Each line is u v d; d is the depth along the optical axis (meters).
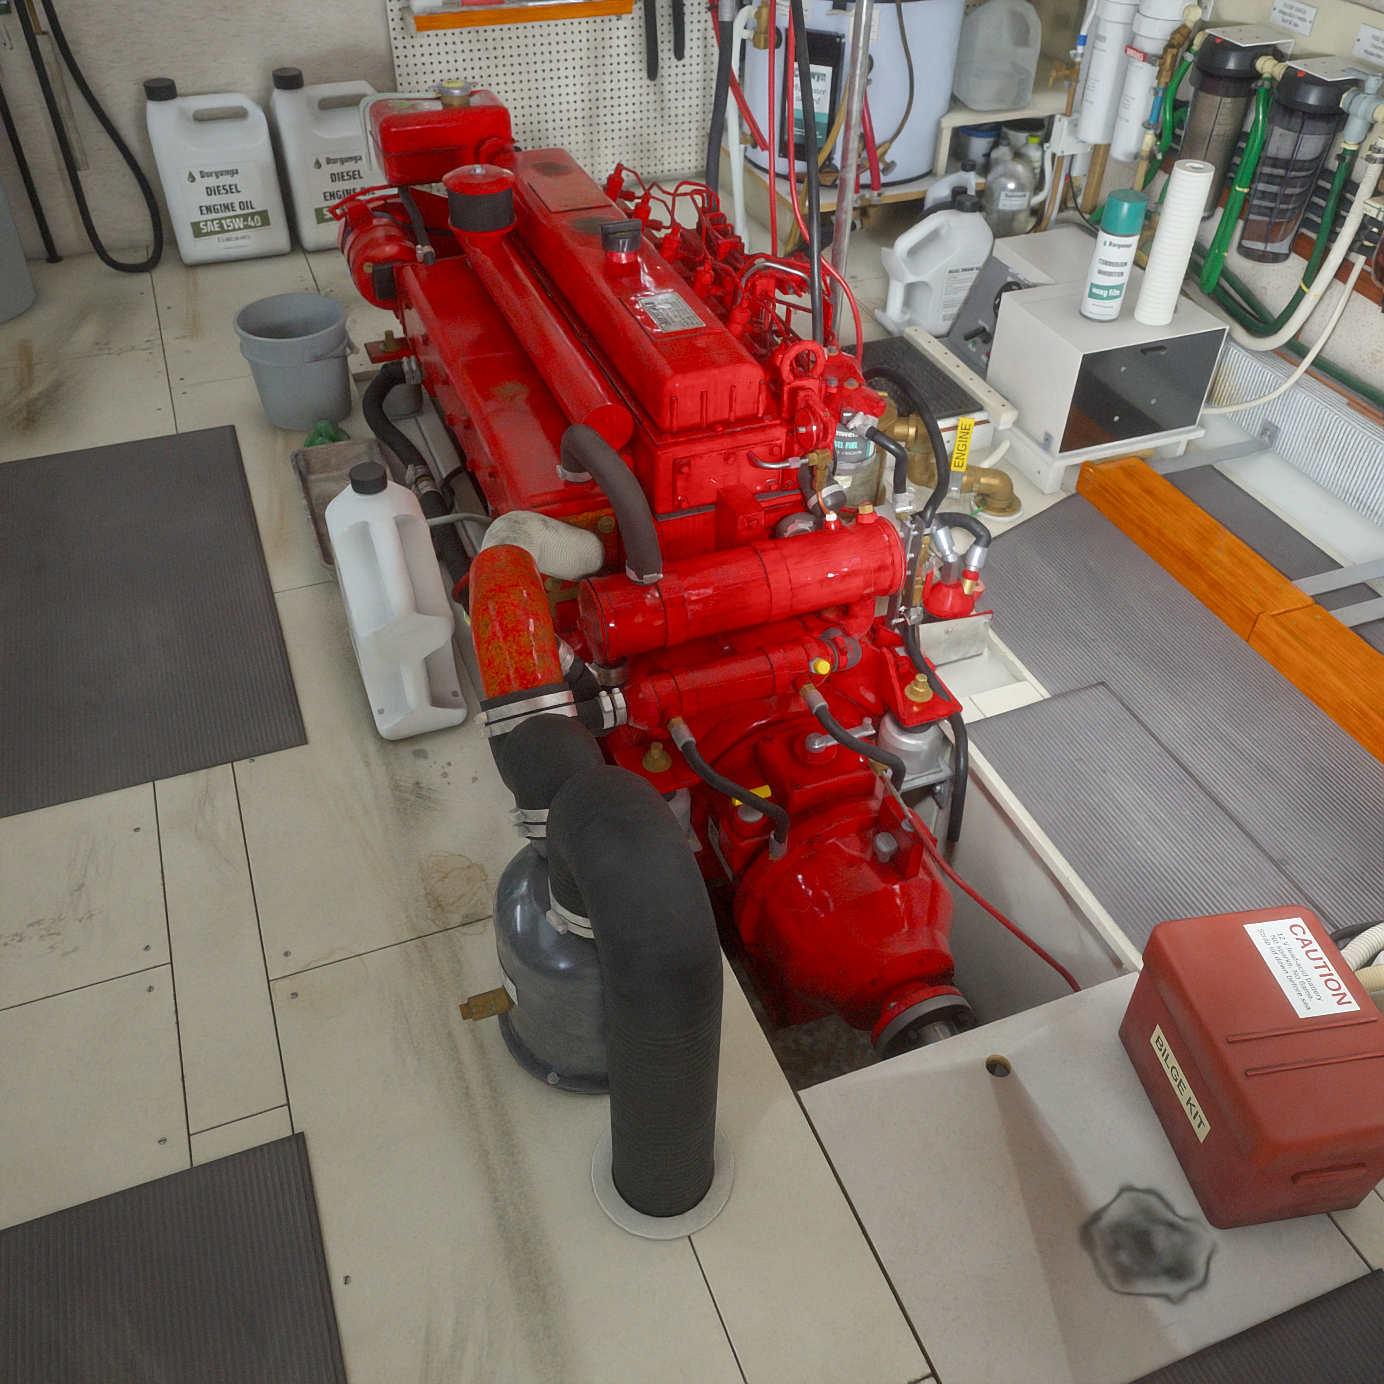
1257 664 1.846
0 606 1.901
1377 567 1.980
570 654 1.446
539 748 1.246
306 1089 1.311
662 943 0.971
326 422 2.222
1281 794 1.649
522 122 3.040
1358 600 1.966
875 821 1.588
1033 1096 1.319
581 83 3.044
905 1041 1.487
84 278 2.779
